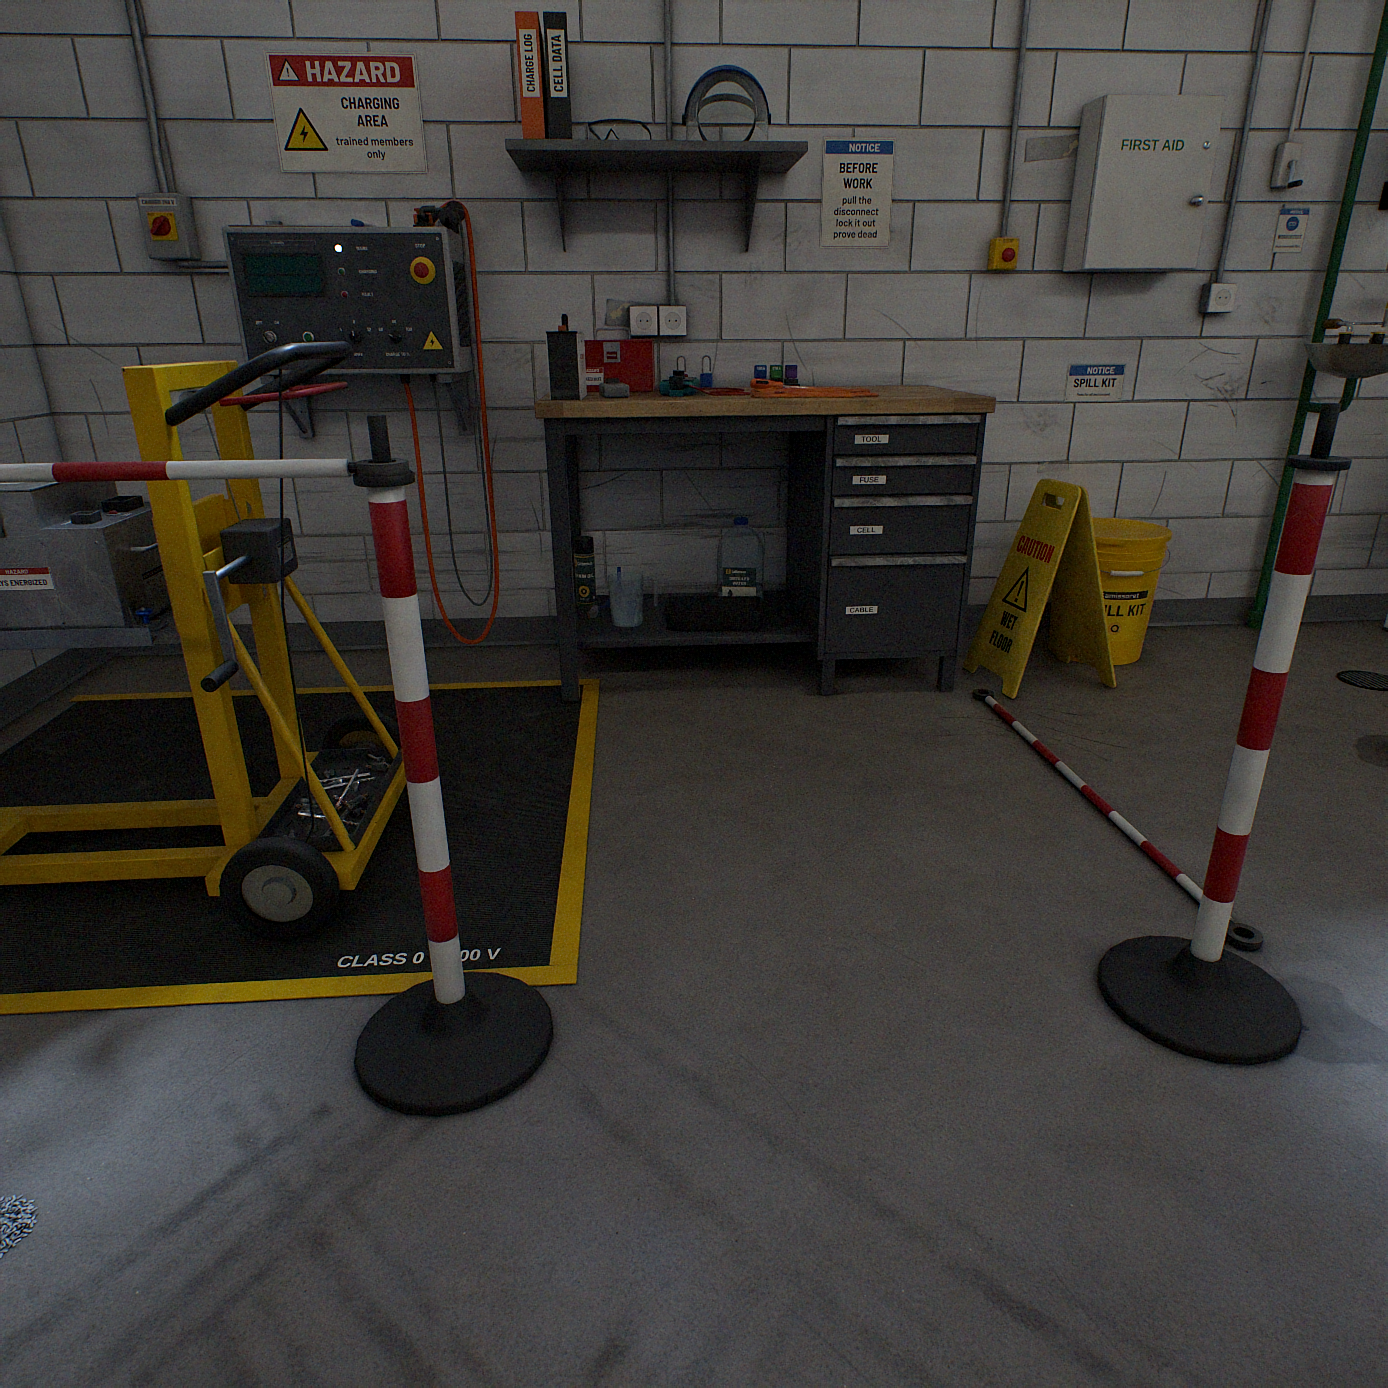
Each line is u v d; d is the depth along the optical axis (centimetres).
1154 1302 105.5
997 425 314.1
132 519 166.8
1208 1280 107.9
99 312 281.4
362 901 180.1
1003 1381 97.7
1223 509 331.4
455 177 275.6
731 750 244.8
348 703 276.3
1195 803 216.0
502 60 265.9
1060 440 317.5
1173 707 270.7
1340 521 335.8
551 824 207.8
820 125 278.5
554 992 155.6
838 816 211.3
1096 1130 128.2
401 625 118.2
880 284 295.2
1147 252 283.5
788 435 310.0
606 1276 108.8
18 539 156.7
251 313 257.4
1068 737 251.3
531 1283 108.1
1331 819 208.7
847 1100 133.4
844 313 298.2
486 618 324.8
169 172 269.7
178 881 187.1
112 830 206.4
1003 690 281.0
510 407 300.8
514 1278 108.6
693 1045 143.9
